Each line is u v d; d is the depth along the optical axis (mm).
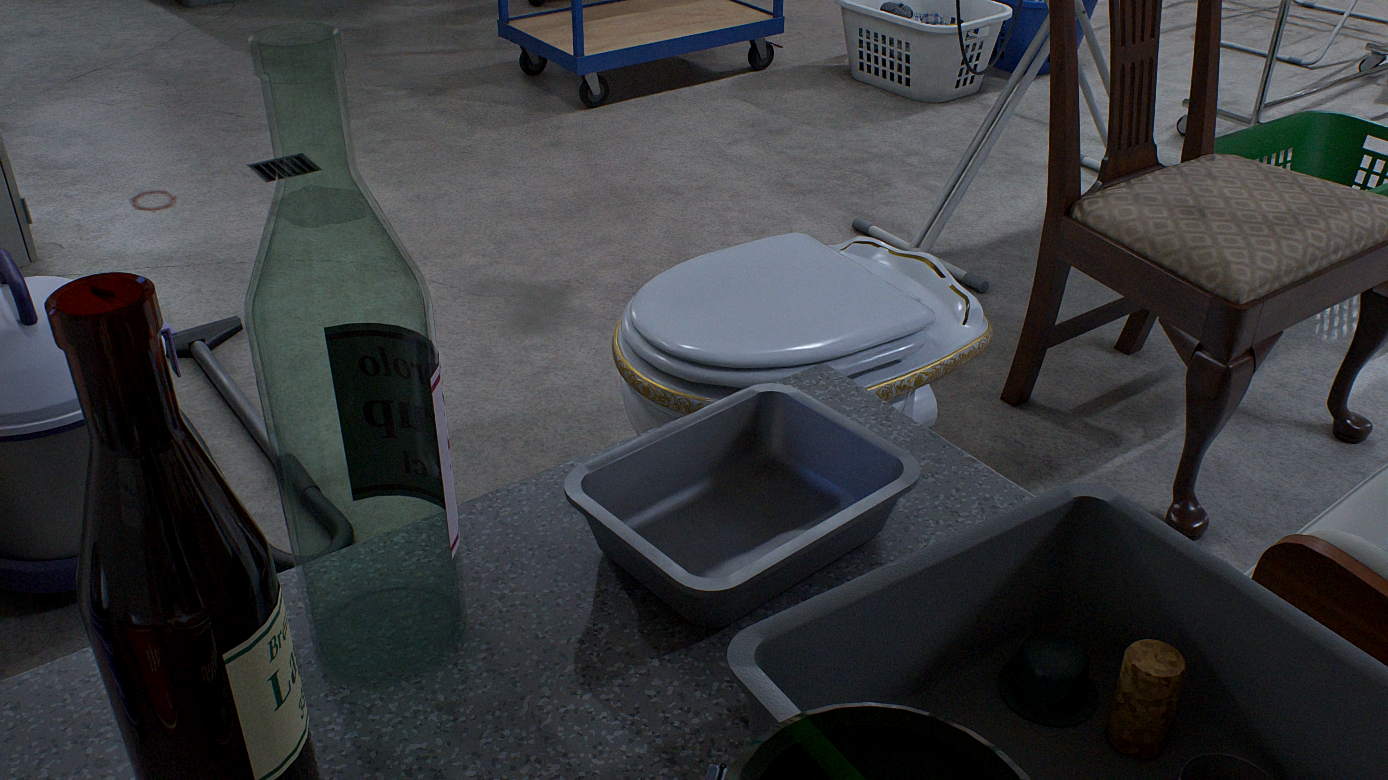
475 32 4563
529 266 2922
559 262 2941
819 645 477
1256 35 4597
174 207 3199
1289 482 2208
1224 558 2028
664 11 4175
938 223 2931
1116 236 2053
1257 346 1923
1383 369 2545
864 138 3657
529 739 509
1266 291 1899
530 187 3327
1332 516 995
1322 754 469
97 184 3325
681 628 565
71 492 1802
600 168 3445
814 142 3627
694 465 644
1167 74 4194
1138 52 2176
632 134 3673
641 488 624
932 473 669
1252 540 2068
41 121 3734
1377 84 4118
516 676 539
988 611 532
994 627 539
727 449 657
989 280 2876
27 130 3668
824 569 601
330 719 517
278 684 417
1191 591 504
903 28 3841
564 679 538
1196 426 1977
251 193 3280
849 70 4208
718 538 616
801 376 754
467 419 2364
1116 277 2060
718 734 512
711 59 4302
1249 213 2033
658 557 546
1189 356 1939
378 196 3268
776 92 4007
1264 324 1912
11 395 1712
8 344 1725
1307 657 466
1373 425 2367
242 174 3391
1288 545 706
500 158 3503
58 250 2979
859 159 3515
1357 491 1022
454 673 540
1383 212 2074
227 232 3072
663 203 3242
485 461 2247
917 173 3429
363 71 4164
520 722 517
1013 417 2382
